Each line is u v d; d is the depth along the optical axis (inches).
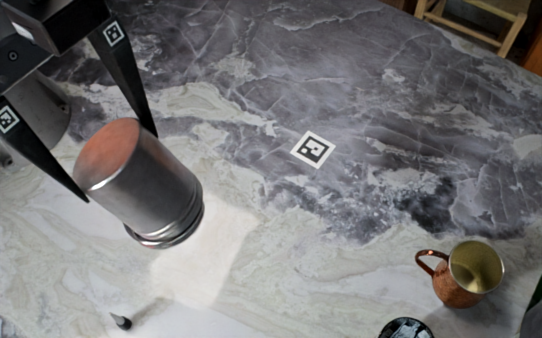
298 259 31.00
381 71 37.51
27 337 28.82
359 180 33.37
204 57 38.09
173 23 39.79
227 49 38.44
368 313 29.57
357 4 40.78
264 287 30.24
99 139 16.40
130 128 15.74
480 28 86.70
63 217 32.21
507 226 31.99
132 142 15.23
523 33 82.92
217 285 30.28
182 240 18.46
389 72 37.47
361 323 29.32
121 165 14.86
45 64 38.05
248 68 37.56
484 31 86.58
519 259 31.01
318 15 40.14
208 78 37.15
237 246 31.35
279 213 32.32
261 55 38.15
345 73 37.38
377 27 39.59
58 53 9.37
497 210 32.49
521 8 64.48
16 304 29.68
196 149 34.40
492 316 29.45
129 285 30.25
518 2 65.05
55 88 34.80
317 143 34.59
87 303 29.75
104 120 35.55
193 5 40.72
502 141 34.86
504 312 29.55
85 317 29.38
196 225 18.66
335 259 31.00
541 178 33.58
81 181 15.56
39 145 13.22
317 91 36.59
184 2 40.90
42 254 31.09
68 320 29.29
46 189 33.12
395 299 29.93
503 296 29.98
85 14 9.36
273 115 35.63
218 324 29.28
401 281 30.40
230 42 38.77
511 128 35.38
